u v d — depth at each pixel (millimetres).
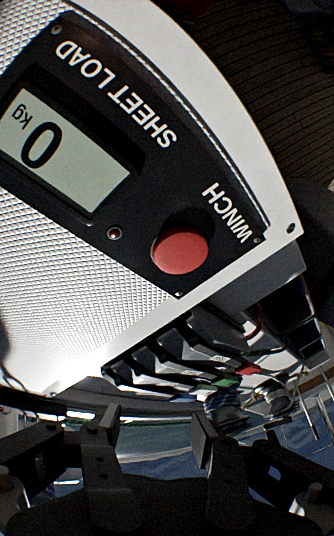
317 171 987
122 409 498
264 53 465
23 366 209
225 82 70
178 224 127
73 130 67
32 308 146
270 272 266
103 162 84
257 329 367
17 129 54
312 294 818
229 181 116
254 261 176
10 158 63
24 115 51
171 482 55
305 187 907
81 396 402
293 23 310
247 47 443
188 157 96
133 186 101
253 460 79
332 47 324
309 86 590
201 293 191
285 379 781
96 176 88
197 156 97
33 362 207
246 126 91
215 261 159
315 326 668
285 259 254
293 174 986
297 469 61
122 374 275
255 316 409
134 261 139
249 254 169
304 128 776
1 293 124
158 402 587
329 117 723
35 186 79
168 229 127
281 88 607
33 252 112
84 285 146
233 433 468
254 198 130
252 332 364
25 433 55
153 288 169
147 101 69
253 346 443
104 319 181
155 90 67
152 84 65
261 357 520
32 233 103
